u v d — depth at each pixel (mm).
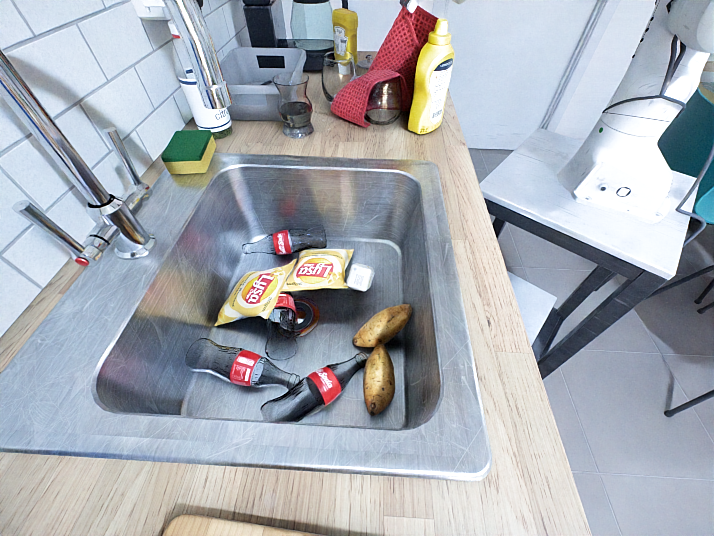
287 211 664
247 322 569
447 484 275
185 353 484
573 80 1935
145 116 569
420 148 639
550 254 1696
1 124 351
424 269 456
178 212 500
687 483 1037
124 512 260
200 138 583
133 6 530
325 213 662
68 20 421
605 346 1351
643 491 1022
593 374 1271
